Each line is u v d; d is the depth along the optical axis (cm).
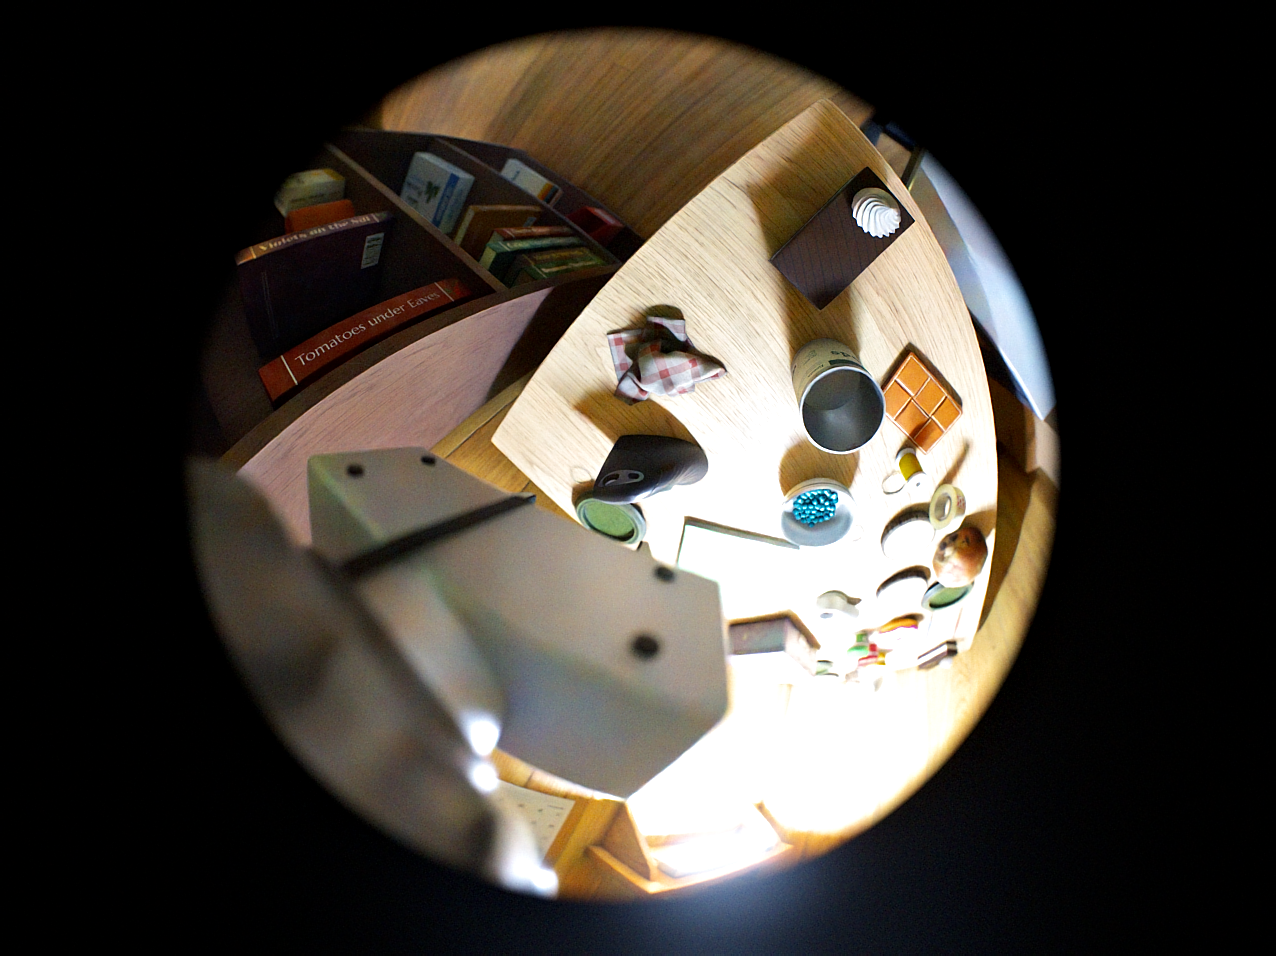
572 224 48.7
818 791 38.3
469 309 23.2
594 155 63.0
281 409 10.2
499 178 43.4
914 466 20.7
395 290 31.5
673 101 42.9
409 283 29.9
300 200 15.2
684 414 32.5
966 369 14.7
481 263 34.0
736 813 40.6
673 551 48.2
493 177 43.4
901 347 17.9
